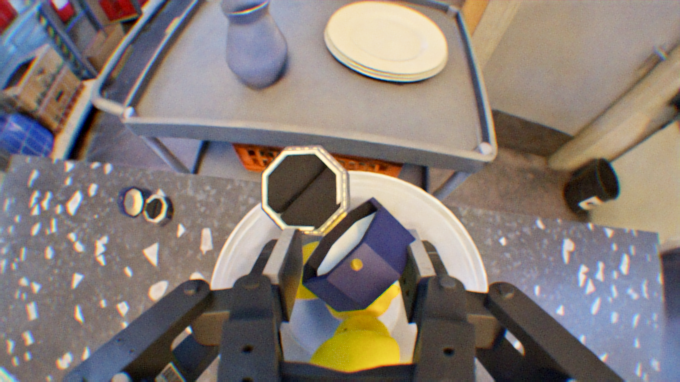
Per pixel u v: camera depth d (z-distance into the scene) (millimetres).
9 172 376
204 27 522
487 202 1337
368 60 451
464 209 403
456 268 211
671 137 653
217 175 762
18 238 326
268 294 75
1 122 687
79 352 278
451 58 512
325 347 205
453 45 529
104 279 332
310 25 524
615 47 583
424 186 767
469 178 1377
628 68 628
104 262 341
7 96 712
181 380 59
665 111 638
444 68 499
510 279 368
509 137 1355
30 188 369
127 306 323
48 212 357
